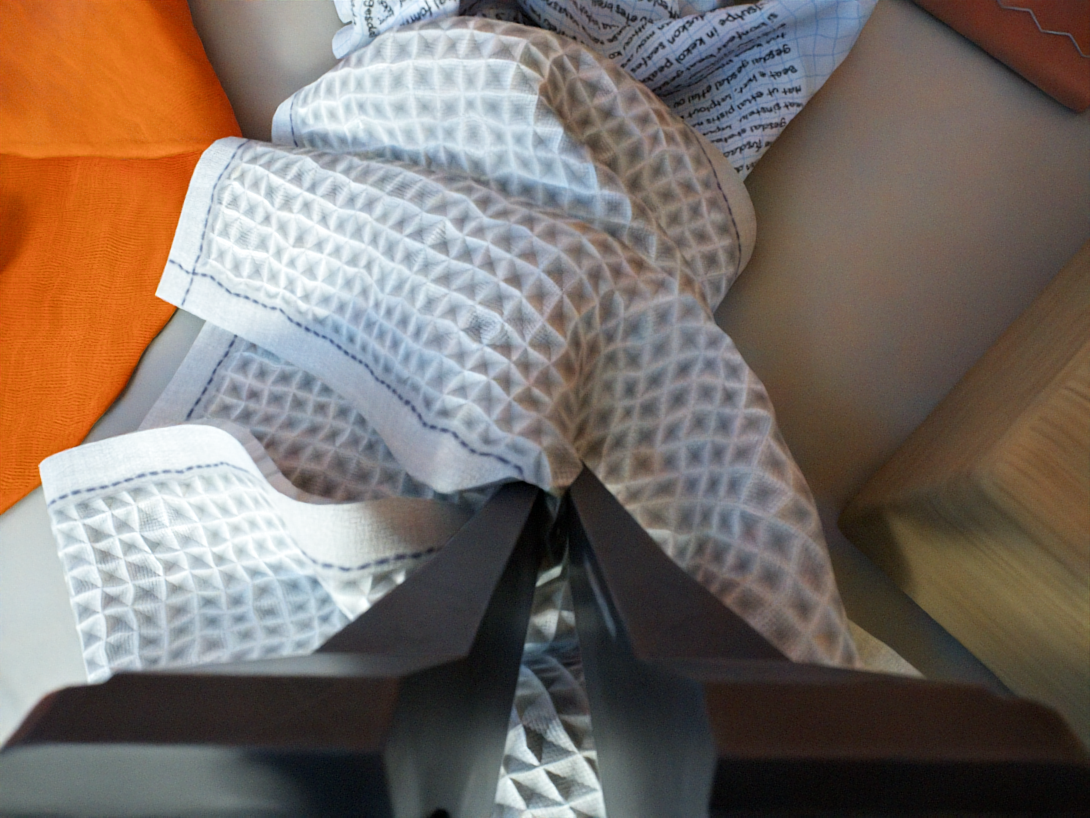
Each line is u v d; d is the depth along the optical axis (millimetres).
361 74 144
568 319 121
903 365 164
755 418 120
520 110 130
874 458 158
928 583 130
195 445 137
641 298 129
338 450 144
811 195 177
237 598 142
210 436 131
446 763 66
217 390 156
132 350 166
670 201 149
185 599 141
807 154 181
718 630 76
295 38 194
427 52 135
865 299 169
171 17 178
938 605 134
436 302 125
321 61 192
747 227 158
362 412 139
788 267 171
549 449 109
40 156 176
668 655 71
